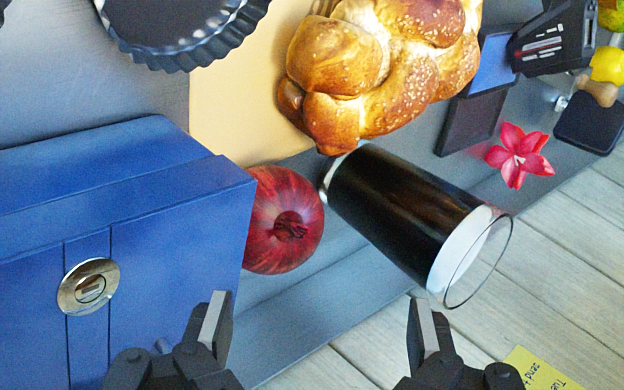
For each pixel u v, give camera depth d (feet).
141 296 1.063
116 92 1.170
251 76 1.399
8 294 0.853
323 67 1.307
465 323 2.011
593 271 2.335
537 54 2.019
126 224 0.953
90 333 1.018
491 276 2.220
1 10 0.868
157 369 0.694
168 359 0.712
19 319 0.891
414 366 0.759
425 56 1.460
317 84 1.337
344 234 2.073
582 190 2.811
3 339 0.886
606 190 2.848
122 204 0.986
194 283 1.148
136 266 1.016
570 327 2.058
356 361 1.829
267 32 1.363
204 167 1.124
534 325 2.045
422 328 0.757
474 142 2.375
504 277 2.226
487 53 2.030
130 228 0.963
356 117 1.440
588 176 2.928
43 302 0.909
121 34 1.104
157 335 1.150
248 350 1.771
